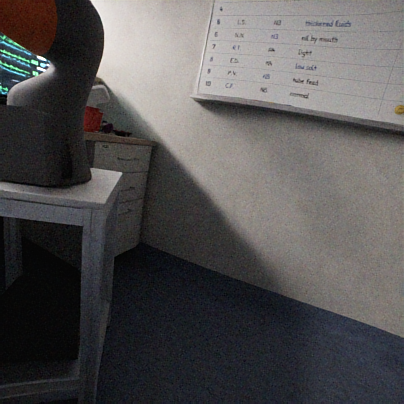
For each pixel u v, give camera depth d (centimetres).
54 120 47.3
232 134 122.0
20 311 59.9
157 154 140.6
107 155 105.8
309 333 109.6
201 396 71.1
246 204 124.2
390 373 93.8
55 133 48.2
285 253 119.6
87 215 44.1
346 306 110.7
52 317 60.6
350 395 80.6
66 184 51.3
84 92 53.4
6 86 98.3
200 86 123.5
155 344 88.5
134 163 125.9
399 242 98.5
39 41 44.5
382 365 96.9
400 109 89.6
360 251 105.4
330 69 99.0
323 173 107.8
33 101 45.6
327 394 79.2
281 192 116.5
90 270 47.7
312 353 97.0
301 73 103.9
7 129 41.6
